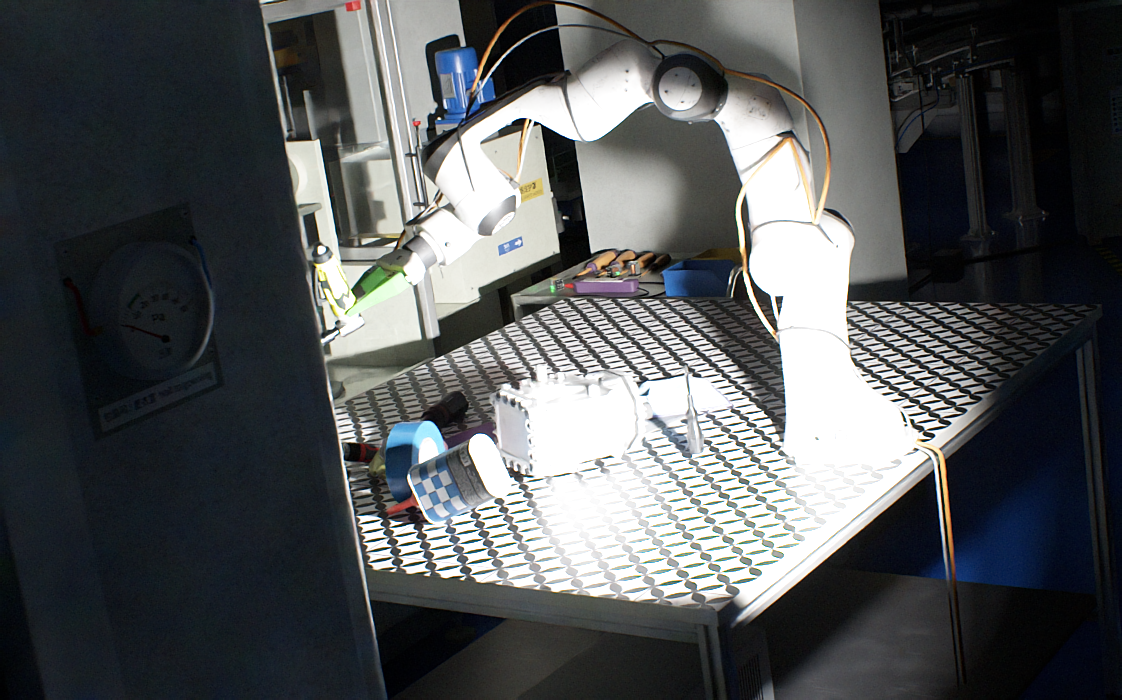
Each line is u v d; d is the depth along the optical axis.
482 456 2.869
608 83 2.972
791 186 2.942
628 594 2.577
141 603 1.726
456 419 3.557
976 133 8.233
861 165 4.852
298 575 1.904
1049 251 7.876
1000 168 9.866
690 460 3.110
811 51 4.604
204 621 1.794
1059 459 5.364
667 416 3.371
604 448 3.153
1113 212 7.813
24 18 1.606
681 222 4.863
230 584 1.822
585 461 3.188
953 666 3.632
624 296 4.535
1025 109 8.483
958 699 3.493
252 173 1.842
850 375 3.030
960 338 3.599
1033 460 5.387
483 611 2.733
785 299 3.059
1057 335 3.522
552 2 3.075
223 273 1.810
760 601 2.603
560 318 4.246
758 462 3.049
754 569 2.600
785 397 3.385
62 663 1.645
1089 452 3.747
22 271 1.603
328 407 1.940
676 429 3.291
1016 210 8.589
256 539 1.852
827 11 4.676
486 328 5.137
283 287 1.879
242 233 1.831
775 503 2.848
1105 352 6.329
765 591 2.604
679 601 2.527
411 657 4.644
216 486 1.805
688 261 4.478
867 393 3.018
